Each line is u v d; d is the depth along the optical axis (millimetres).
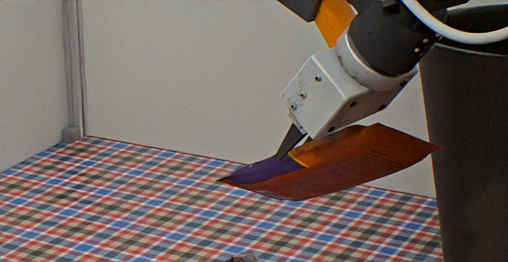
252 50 1557
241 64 1573
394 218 1420
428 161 1461
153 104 1674
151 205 1500
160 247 1381
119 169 1623
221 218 1450
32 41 1646
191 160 1641
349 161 959
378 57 888
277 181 1020
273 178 1019
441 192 1096
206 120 1632
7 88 1618
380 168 968
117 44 1678
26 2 1622
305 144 991
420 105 1444
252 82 1572
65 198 1536
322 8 931
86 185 1575
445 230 1110
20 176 1618
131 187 1560
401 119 1465
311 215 1443
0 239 1426
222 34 1576
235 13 1555
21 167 1650
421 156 961
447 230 1105
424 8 845
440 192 1099
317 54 911
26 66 1644
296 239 1381
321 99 912
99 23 1685
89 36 1702
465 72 1010
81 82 1725
